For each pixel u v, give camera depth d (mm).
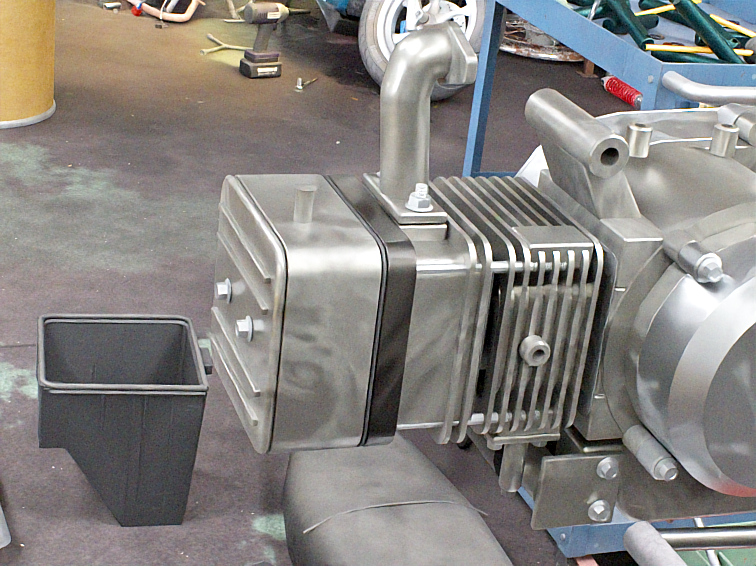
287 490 2213
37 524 2166
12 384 2547
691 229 734
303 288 675
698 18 1916
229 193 748
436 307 708
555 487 778
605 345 748
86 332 2256
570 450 796
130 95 4172
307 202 697
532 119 780
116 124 3919
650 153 809
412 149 718
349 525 2041
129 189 3483
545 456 772
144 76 4363
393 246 691
